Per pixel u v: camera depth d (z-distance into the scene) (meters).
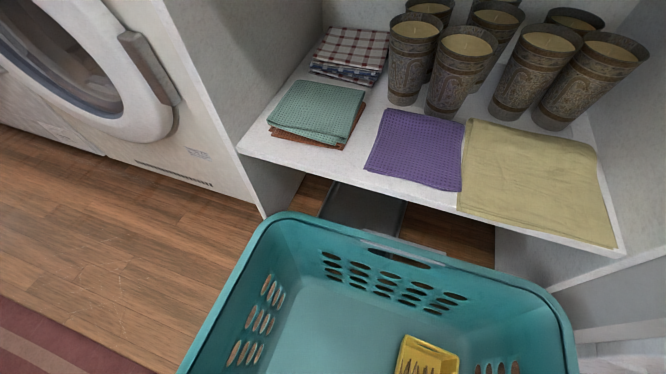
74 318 0.634
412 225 0.772
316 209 0.804
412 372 0.564
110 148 0.827
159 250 0.731
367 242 0.462
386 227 0.766
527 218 0.373
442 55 0.395
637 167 0.371
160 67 0.426
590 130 0.481
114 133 0.623
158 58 0.424
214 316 0.393
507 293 0.438
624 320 0.348
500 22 0.442
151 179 0.871
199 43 0.332
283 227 0.504
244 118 0.467
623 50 0.395
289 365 0.576
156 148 0.701
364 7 0.612
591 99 0.410
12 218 0.790
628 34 0.462
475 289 0.461
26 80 0.552
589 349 0.435
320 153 0.452
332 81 0.570
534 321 0.427
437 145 0.447
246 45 0.418
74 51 0.653
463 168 0.427
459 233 0.757
